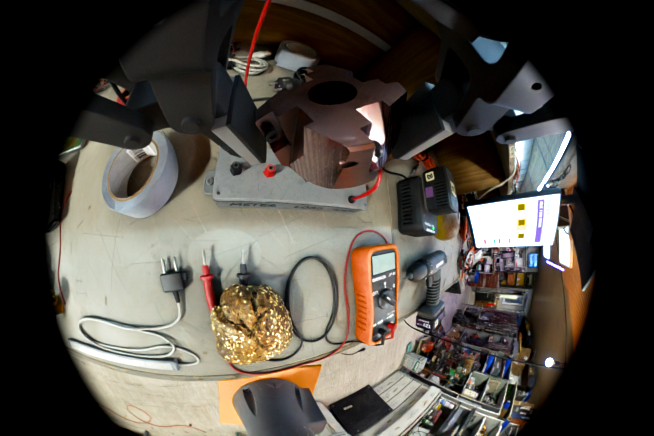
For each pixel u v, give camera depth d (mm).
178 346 133
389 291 252
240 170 153
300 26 146
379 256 247
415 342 1826
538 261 1492
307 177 68
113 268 92
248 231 196
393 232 331
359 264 247
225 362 164
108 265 87
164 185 121
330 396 1125
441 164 526
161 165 105
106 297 78
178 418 413
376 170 52
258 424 196
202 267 156
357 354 1283
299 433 187
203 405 588
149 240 129
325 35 179
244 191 158
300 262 221
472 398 774
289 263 221
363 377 1327
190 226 159
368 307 238
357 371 1285
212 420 575
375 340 244
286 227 221
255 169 164
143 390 337
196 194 163
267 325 156
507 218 280
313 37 185
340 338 256
